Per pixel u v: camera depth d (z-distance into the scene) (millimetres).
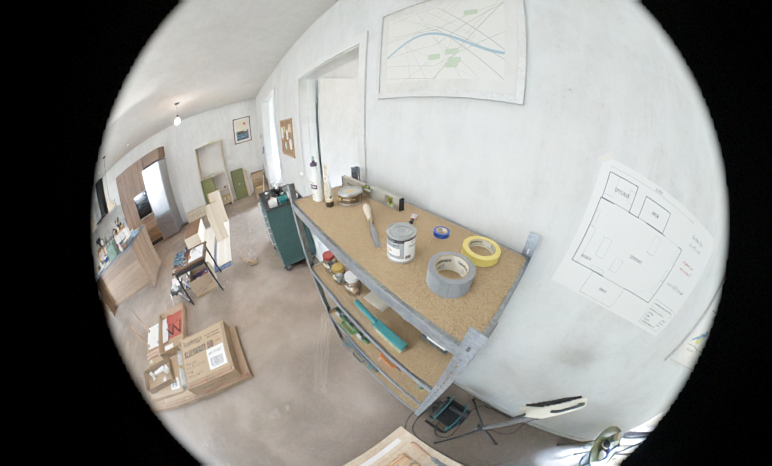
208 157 3029
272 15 564
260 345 1290
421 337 708
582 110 317
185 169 2555
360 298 863
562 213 459
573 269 471
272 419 721
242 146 3727
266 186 4092
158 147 1491
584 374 465
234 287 1795
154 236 1829
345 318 1181
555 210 472
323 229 623
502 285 444
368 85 787
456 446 743
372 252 540
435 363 609
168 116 1179
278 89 1786
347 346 1392
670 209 182
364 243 572
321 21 821
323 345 1464
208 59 645
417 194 834
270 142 3384
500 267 501
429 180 763
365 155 978
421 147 730
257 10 423
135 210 1162
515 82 402
